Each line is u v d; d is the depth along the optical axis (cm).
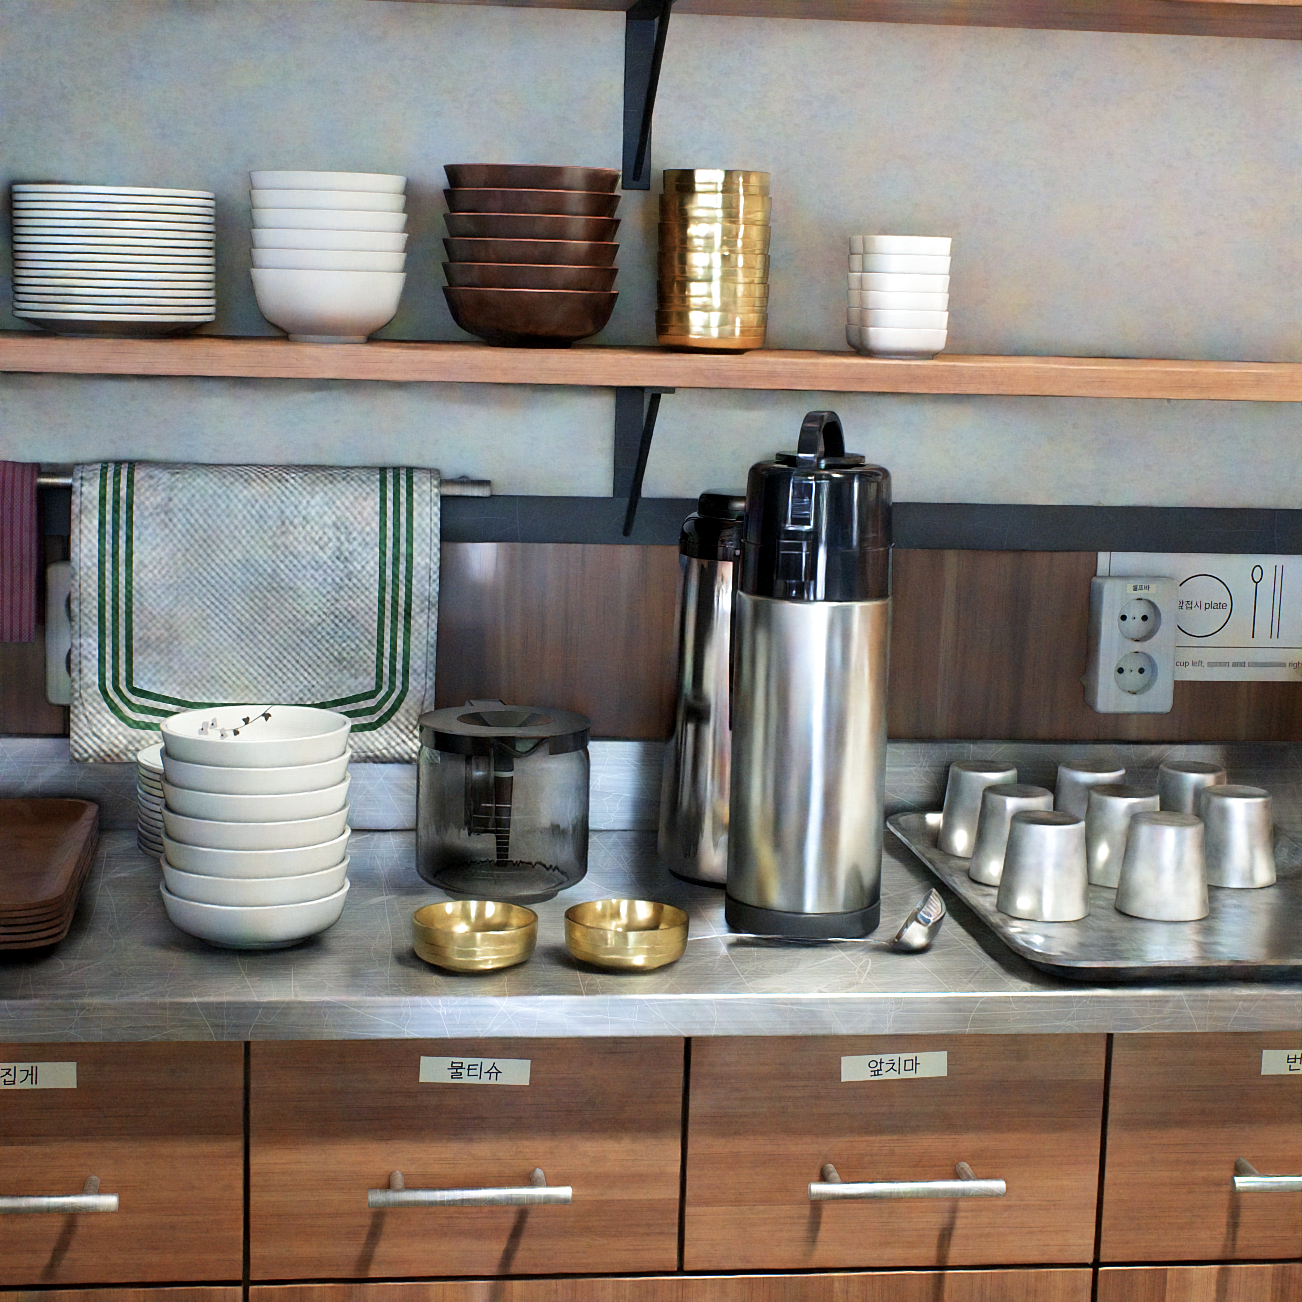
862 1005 164.9
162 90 198.3
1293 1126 172.7
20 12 196.0
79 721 196.3
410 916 180.9
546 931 177.9
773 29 203.3
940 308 189.1
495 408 205.5
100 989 160.7
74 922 176.6
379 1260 166.2
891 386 184.9
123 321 181.8
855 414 209.2
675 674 192.2
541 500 206.4
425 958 166.8
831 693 173.3
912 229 207.3
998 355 207.2
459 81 201.0
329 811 170.5
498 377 181.2
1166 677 212.4
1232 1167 172.7
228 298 201.5
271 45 198.7
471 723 186.8
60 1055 161.4
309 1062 163.5
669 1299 169.2
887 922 183.2
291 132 200.0
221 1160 163.8
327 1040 163.4
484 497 205.8
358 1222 165.6
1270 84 209.0
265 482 197.6
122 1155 163.0
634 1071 166.3
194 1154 163.5
